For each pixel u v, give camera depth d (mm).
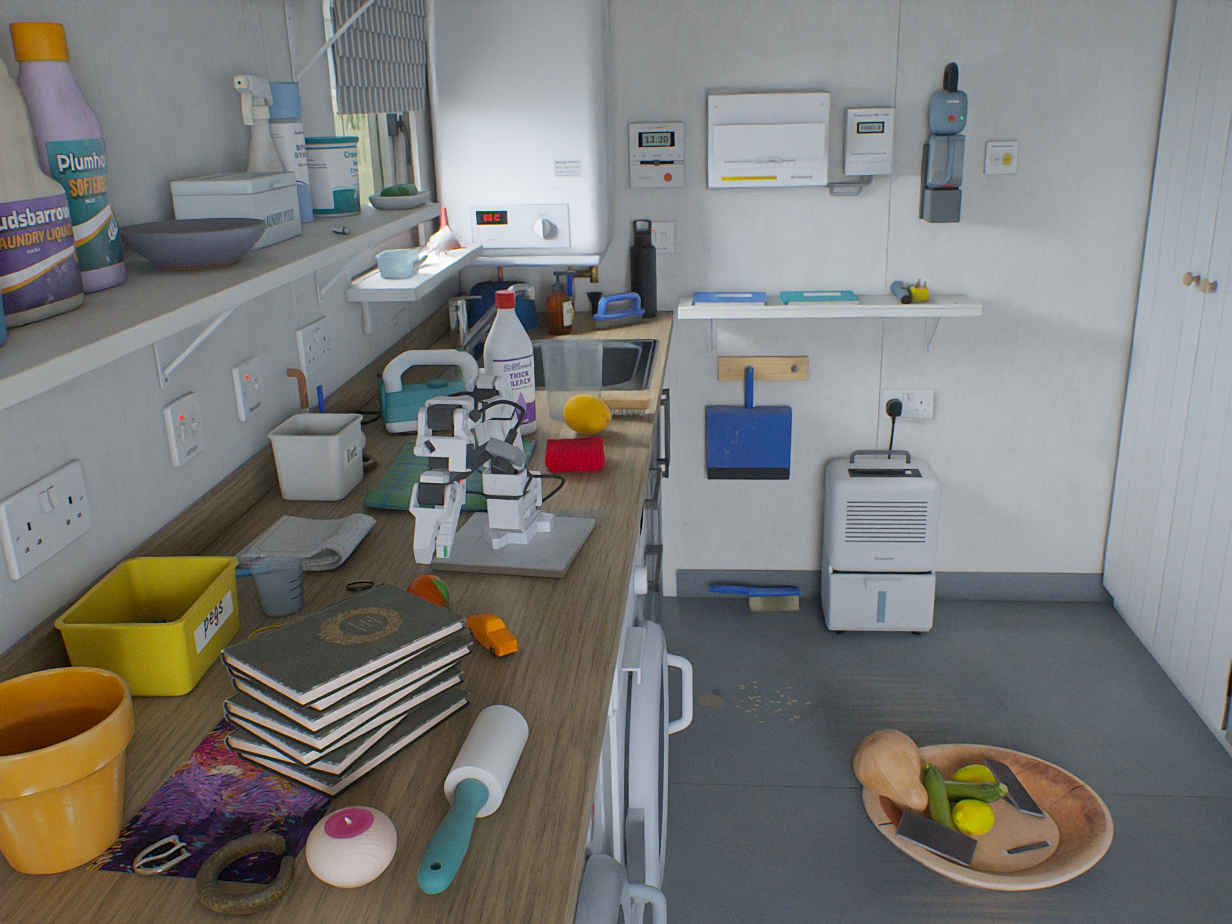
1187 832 2289
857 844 2277
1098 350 3078
